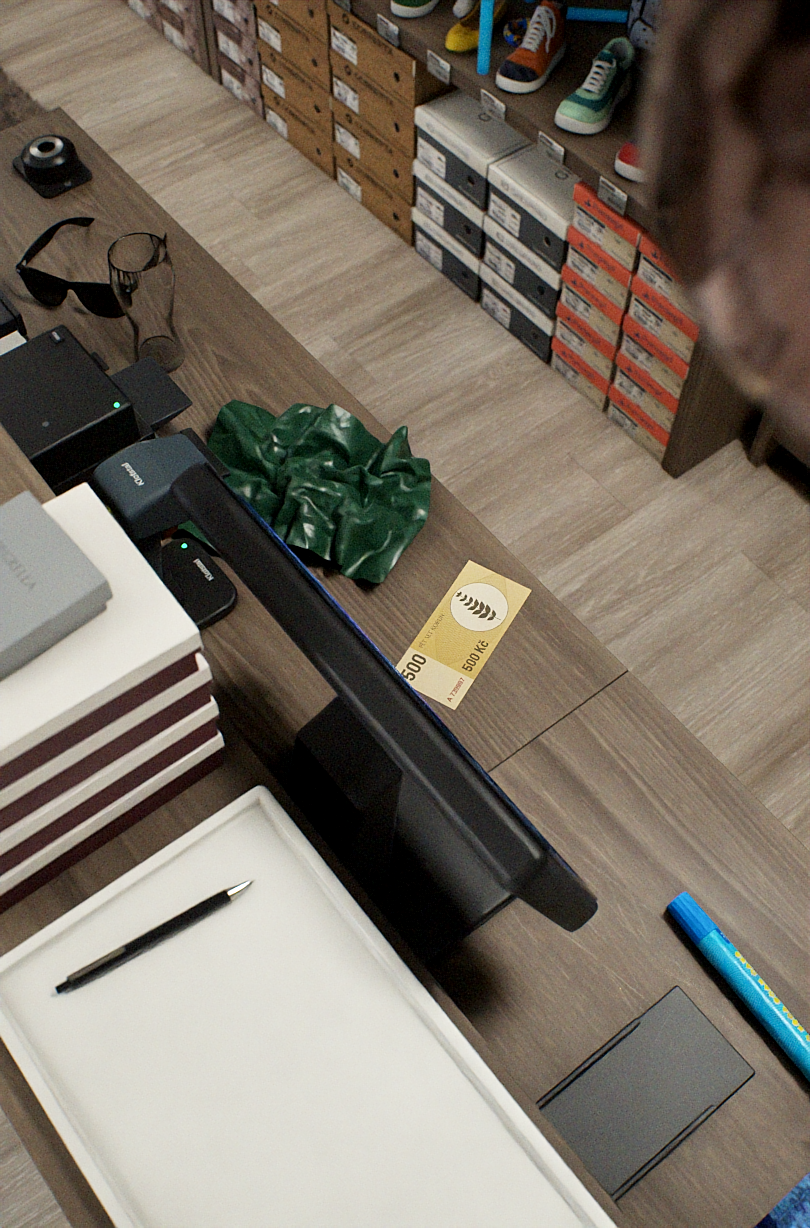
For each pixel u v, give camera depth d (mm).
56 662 670
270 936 763
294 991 744
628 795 1066
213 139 2992
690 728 2113
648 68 205
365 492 1201
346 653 736
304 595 758
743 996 954
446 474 2414
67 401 1150
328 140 2813
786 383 187
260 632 1152
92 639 678
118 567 705
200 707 756
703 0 171
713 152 178
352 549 1182
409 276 2724
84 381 1164
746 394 2346
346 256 2759
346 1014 737
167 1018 734
